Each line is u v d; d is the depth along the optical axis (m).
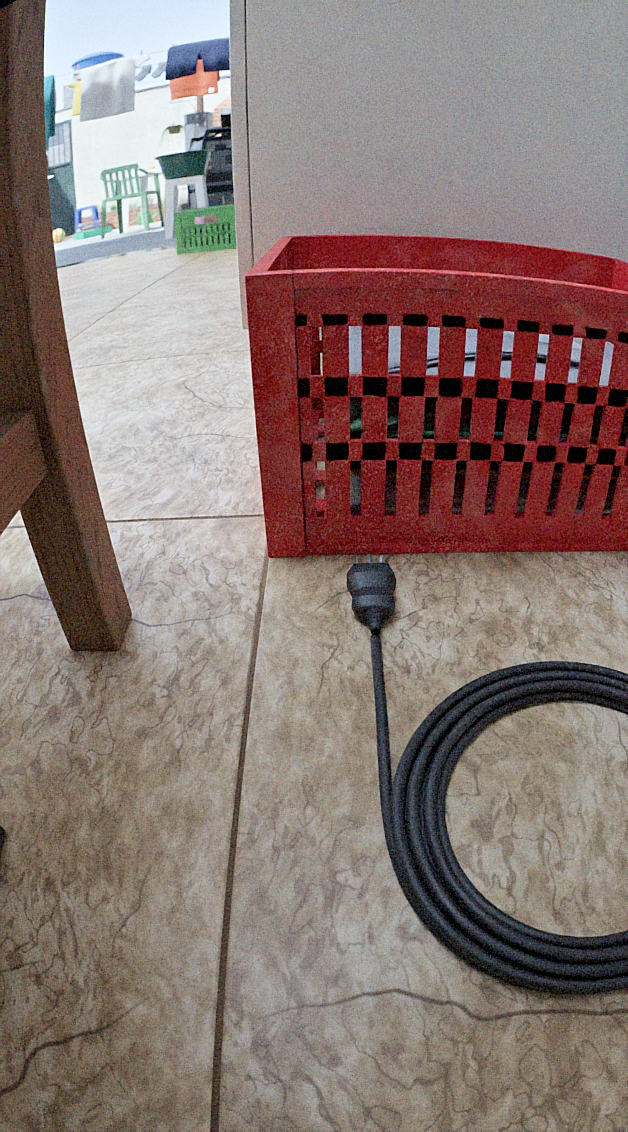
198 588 0.439
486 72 0.451
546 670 0.351
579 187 0.535
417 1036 0.192
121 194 4.633
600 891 0.241
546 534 0.464
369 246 0.566
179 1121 0.154
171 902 0.247
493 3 0.385
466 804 0.291
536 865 0.258
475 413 0.400
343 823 0.285
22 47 0.155
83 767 0.309
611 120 0.471
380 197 0.560
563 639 0.387
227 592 0.435
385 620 0.408
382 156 0.528
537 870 0.256
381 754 0.312
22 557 0.477
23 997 0.192
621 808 0.279
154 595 0.433
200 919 0.240
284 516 0.443
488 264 0.575
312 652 0.385
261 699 0.353
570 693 0.340
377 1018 0.201
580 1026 0.185
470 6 0.392
